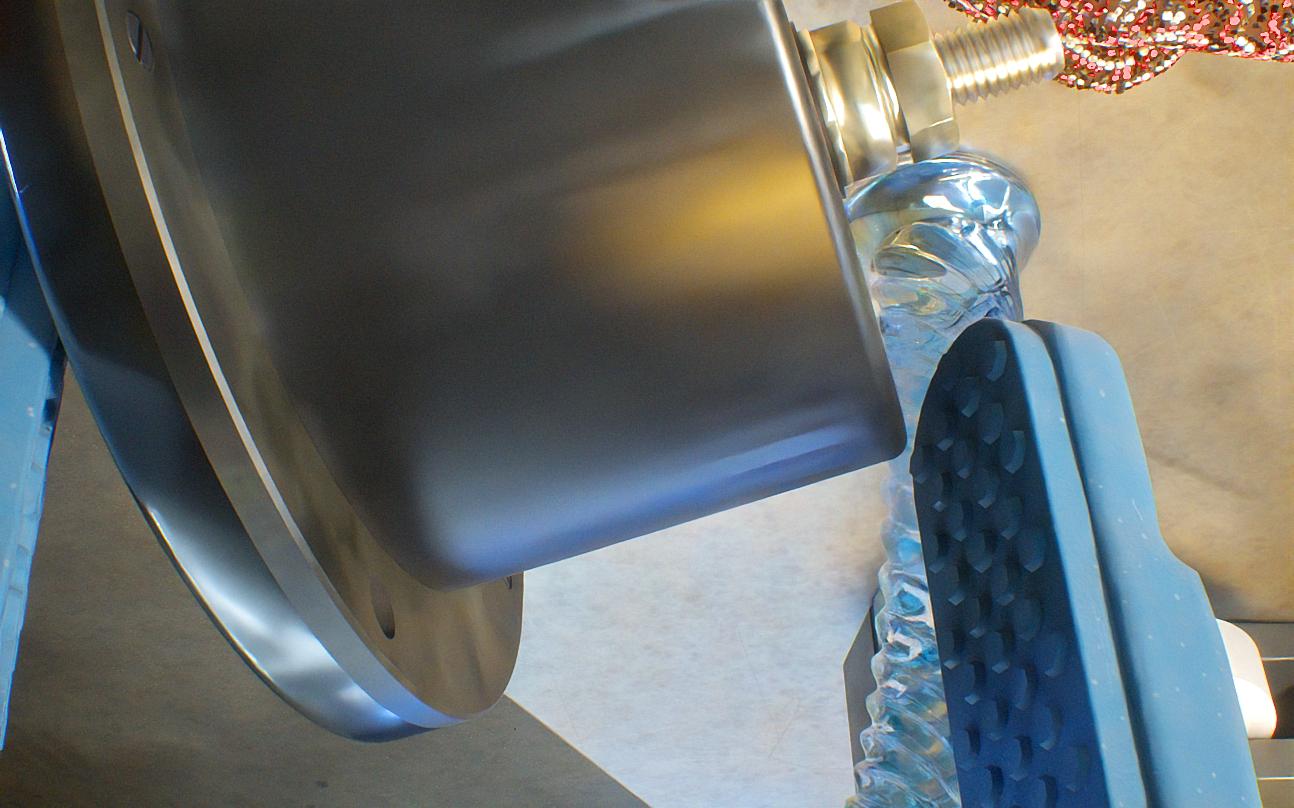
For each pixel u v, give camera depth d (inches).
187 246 4.16
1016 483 5.21
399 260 4.44
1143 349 16.02
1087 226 14.75
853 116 5.75
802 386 4.77
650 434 4.82
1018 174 14.28
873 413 4.94
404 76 4.33
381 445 4.71
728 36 4.27
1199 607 4.94
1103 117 13.75
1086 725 4.62
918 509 5.80
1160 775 4.51
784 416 4.86
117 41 4.06
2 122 4.05
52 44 4.03
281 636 4.60
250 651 4.63
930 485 5.68
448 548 5.11
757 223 4.43
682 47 4.28
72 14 4.03
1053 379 5.33
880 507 18.06
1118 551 4.95
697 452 4.93
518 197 4.39
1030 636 4.97
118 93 4.02
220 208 4.41
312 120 4.36
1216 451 17.27
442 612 5.45
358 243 4.43
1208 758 4.59
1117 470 5.16
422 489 4.85
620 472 4.93
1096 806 4.50
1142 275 15.22
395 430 4.69
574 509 5.06
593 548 5.48
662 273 4.48
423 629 5.19
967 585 5.39
